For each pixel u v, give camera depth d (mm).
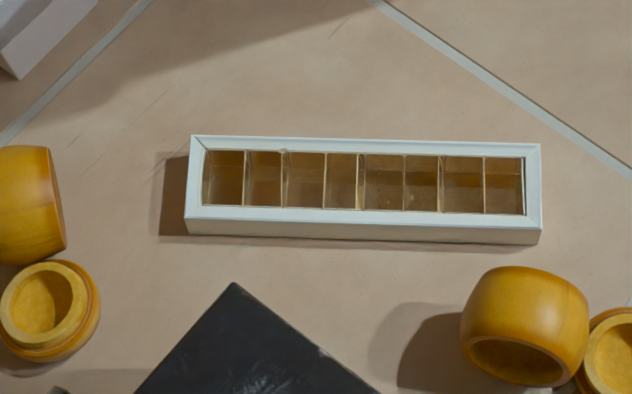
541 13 1121
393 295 1020
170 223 1054
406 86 1097
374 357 1000
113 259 1043
